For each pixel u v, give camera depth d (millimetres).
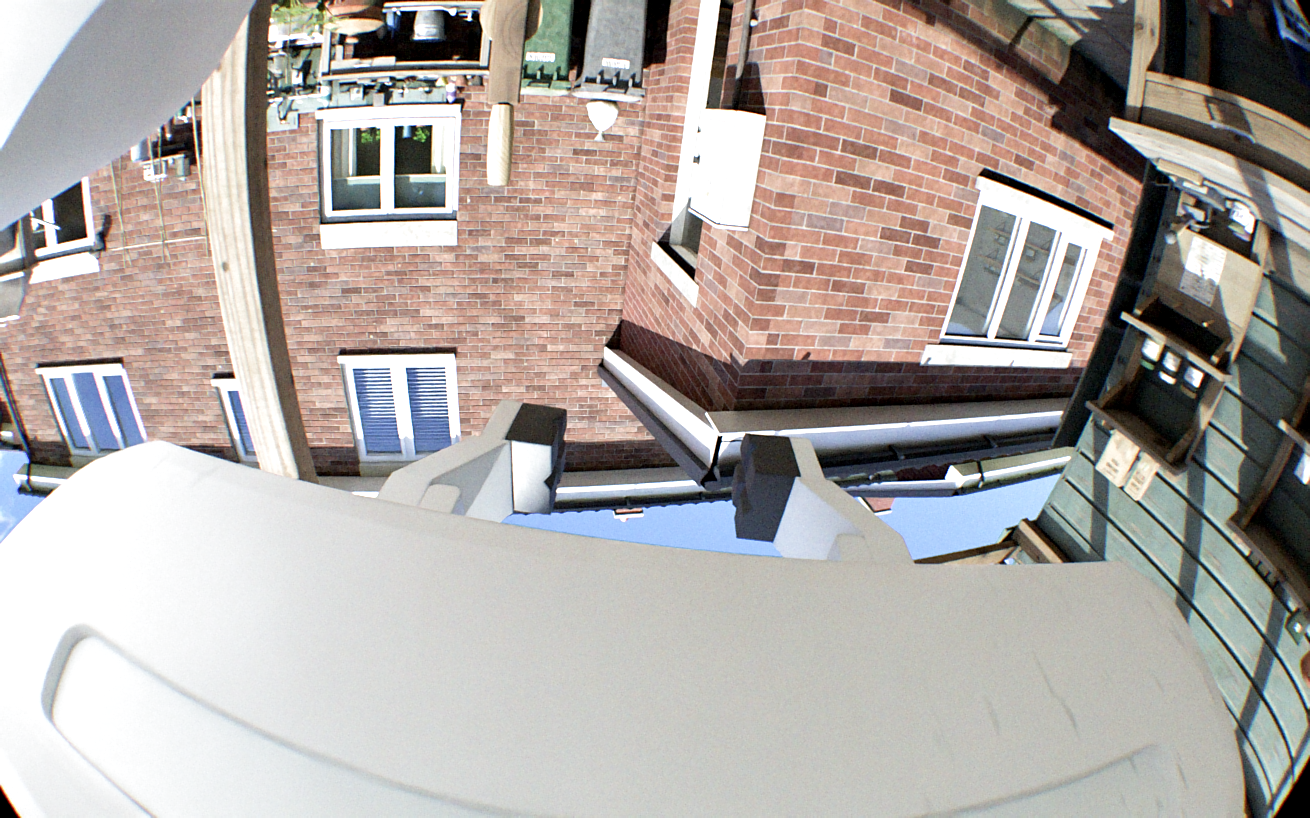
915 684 50
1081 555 1431
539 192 4426
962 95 2124
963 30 1945
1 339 3033
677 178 3795
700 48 3330
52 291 3201
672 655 53
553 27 3196
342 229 4102
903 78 2033
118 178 3080
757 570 66
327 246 4131
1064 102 2241
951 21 1913
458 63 3293
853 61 1955
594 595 59
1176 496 1074
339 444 5099
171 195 3394
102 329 3652
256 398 689
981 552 1625
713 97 4333
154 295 3747
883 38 1919
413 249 4379
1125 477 1199
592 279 4949
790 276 2420
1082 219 2650
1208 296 899
